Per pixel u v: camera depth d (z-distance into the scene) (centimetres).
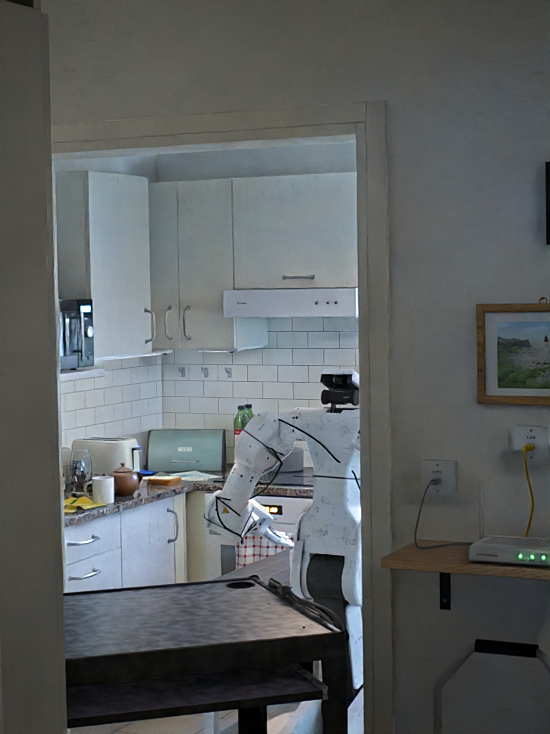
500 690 306.1
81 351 529.9
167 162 657.4
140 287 583.3
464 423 306.0
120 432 632.0
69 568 515.2
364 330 313.2
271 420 431.6
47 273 191.7
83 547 523.4
